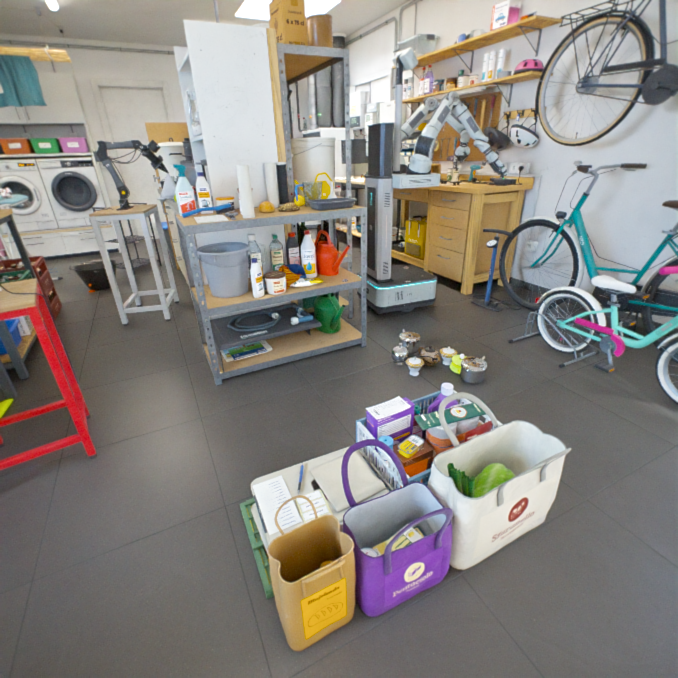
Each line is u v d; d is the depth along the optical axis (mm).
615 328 2076
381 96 4763
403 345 2437
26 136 4934
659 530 1287
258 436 1781
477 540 1113
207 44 1942
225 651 1012
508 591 1126
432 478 1170
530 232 3309
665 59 1985
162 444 1752
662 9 1986
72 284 4079
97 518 1400
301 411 1943
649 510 1358
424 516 891
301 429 1816
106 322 3092
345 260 2790
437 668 964
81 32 4612
